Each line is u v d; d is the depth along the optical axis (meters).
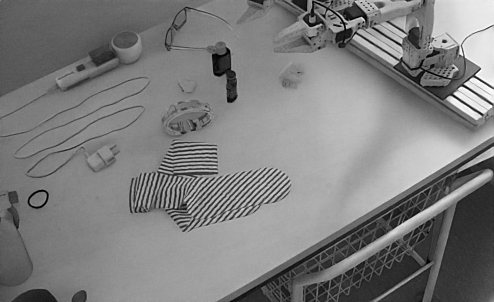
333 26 1.540
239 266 1.543
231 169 1.697
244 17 1.595
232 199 1.641
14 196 1.375
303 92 1.843
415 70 1.778
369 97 1.834
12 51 2.073
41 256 1.549
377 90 1.849
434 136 1.760
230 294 1.505
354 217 1.620
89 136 1.753
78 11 2.079
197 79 1.867
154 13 2.188
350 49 1.928
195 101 1.733
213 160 1.709
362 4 1.582
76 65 1.896
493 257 2.575
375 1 1.602
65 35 2.112
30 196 1.639
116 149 1.729
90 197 1.645
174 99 1.826
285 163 1.709
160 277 1.524
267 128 1.772
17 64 2.108
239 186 1.663
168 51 1.928
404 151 1.732
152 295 1.498
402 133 1.765
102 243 1.572
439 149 1.736
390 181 1.679
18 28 2.033
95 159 1.676
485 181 1.744
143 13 2.172
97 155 1.682
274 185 1.668
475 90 1.795
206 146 1.722
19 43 2.066
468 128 1.771
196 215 1.613
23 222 1.601
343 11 1.584
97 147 1.732
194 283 1.517
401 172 1.695
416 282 2.516
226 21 1.998
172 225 1.603
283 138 1.754
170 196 1.632
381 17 1.582
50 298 1.440
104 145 1.736
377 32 1.927
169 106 1.721
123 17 2.153
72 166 1.697
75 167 1.696
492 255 2.580
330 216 1.621
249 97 1.832
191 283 1.517
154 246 1.570
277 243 1.578
